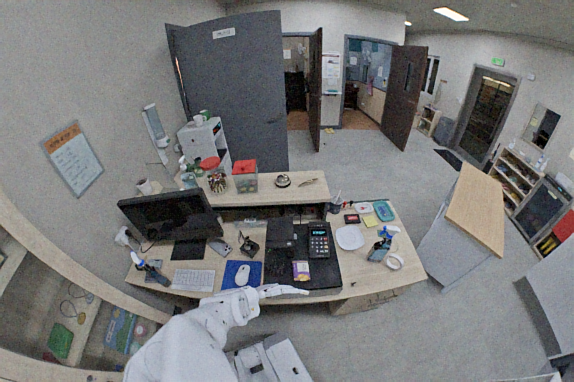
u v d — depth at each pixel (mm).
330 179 2515
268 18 1101
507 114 1568
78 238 471
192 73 1360
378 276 723
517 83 1205
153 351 116
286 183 876
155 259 788
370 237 899
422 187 2280
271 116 1719
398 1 1725
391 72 2924
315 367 873
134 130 893
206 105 1591
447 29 2210
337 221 1003
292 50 4351
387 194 2215
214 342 154
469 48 1921
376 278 717
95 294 318
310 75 2907
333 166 2765
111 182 719
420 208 1970
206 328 184
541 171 1046
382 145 3312
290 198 827
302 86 4556
